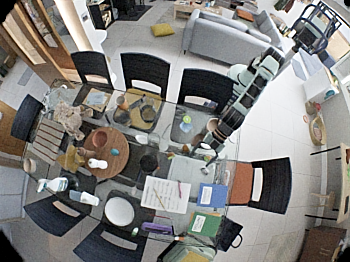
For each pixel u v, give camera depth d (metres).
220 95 1.165
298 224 1.404
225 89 1.091
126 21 2.485
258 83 0.469
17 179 0.976
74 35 0.960
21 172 1.076
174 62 2.118
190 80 1.078
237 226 1.200
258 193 1.565
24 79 1.725
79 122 0.856
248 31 1.535
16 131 0.690
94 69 1.160
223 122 0.514
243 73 0.945
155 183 0.822
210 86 1.120
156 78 1.172
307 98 2.315
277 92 2.209
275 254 1.214
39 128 0.811
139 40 2.249
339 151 1.446
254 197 1.543
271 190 0.919
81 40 1.035
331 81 1.554
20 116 0.735
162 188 0.816
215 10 2.254
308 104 2.137
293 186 1.633
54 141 0.790
